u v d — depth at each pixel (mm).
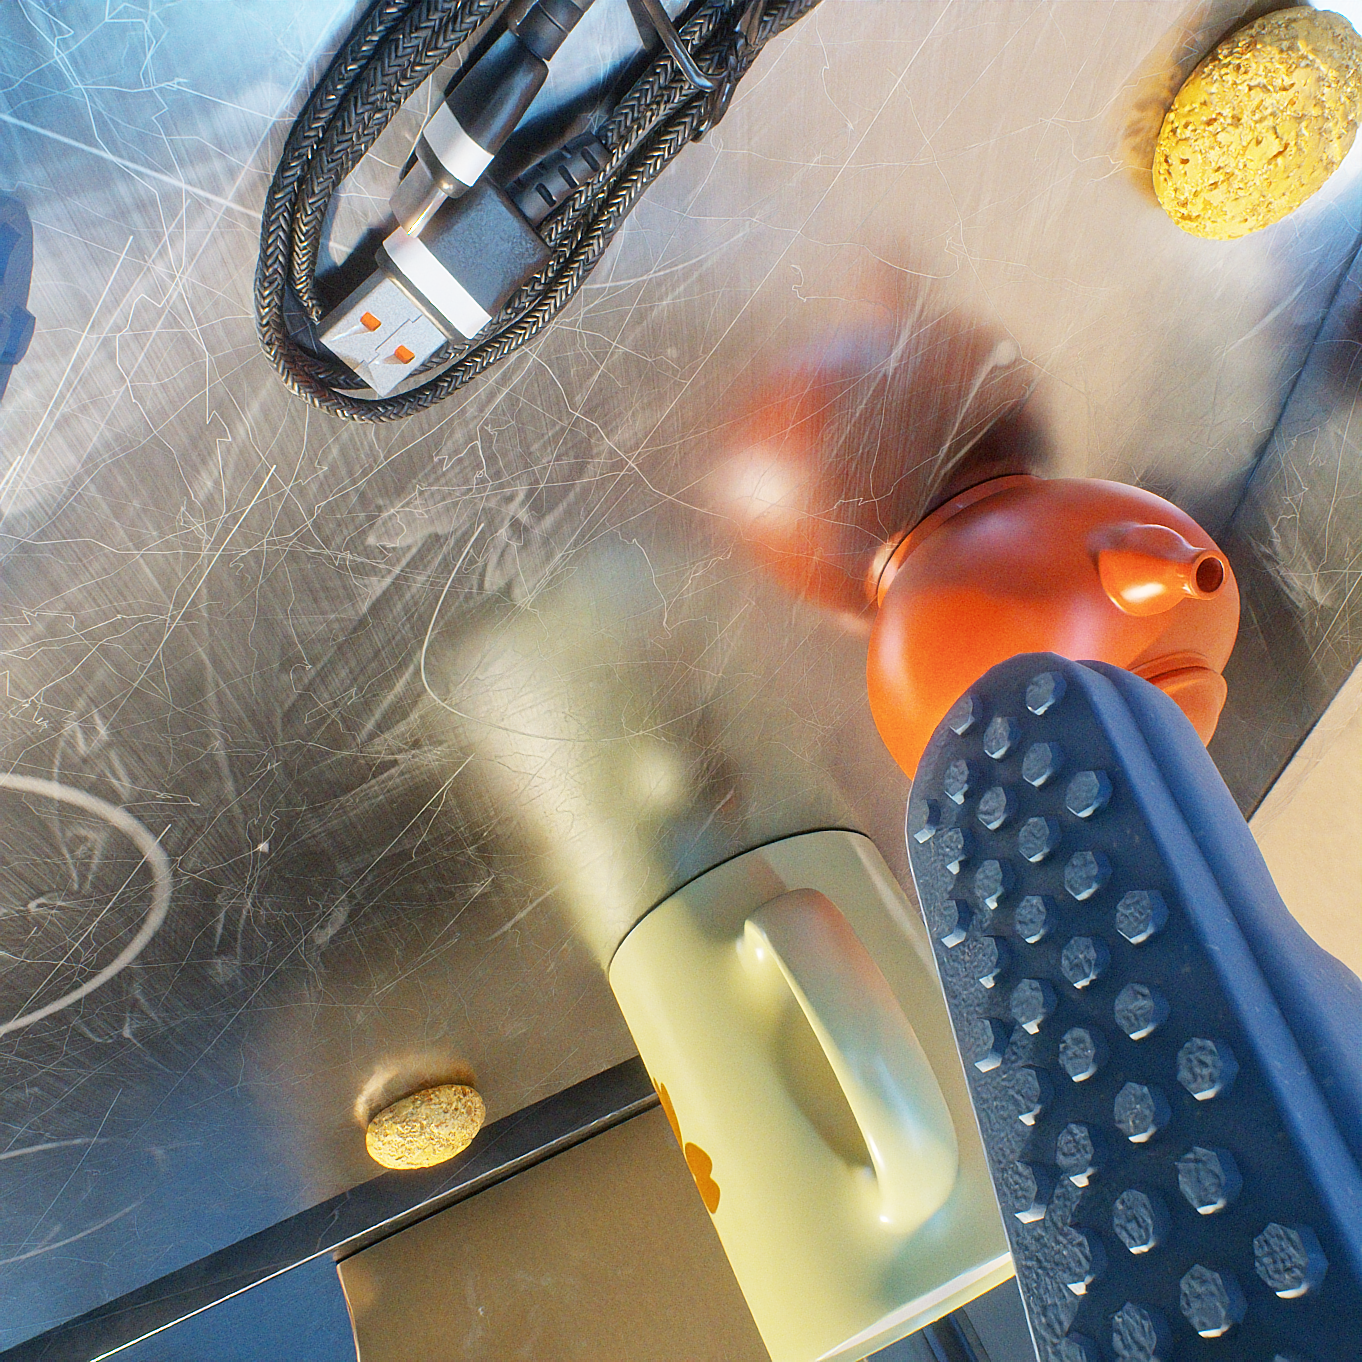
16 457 158
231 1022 295
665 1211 568
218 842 239
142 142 136
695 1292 547
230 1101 328
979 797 75
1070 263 217
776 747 307
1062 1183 59
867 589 270
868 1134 264
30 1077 275
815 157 176
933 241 199
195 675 202
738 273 186
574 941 344
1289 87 188
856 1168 292
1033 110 187
